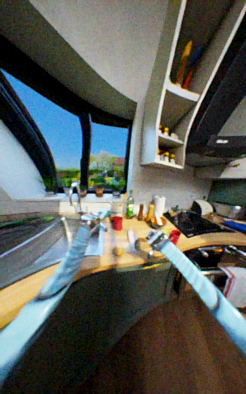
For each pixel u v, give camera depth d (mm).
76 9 545
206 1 477
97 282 418
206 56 524
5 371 199
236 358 761
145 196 947
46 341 422
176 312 785
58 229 604
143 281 564
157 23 620
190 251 510
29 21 560
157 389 635
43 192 816
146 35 614
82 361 537
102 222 733
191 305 836
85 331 494
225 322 229
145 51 622
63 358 483
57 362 475
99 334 527
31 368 433
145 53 624
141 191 920
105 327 533
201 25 504
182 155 587
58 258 354
